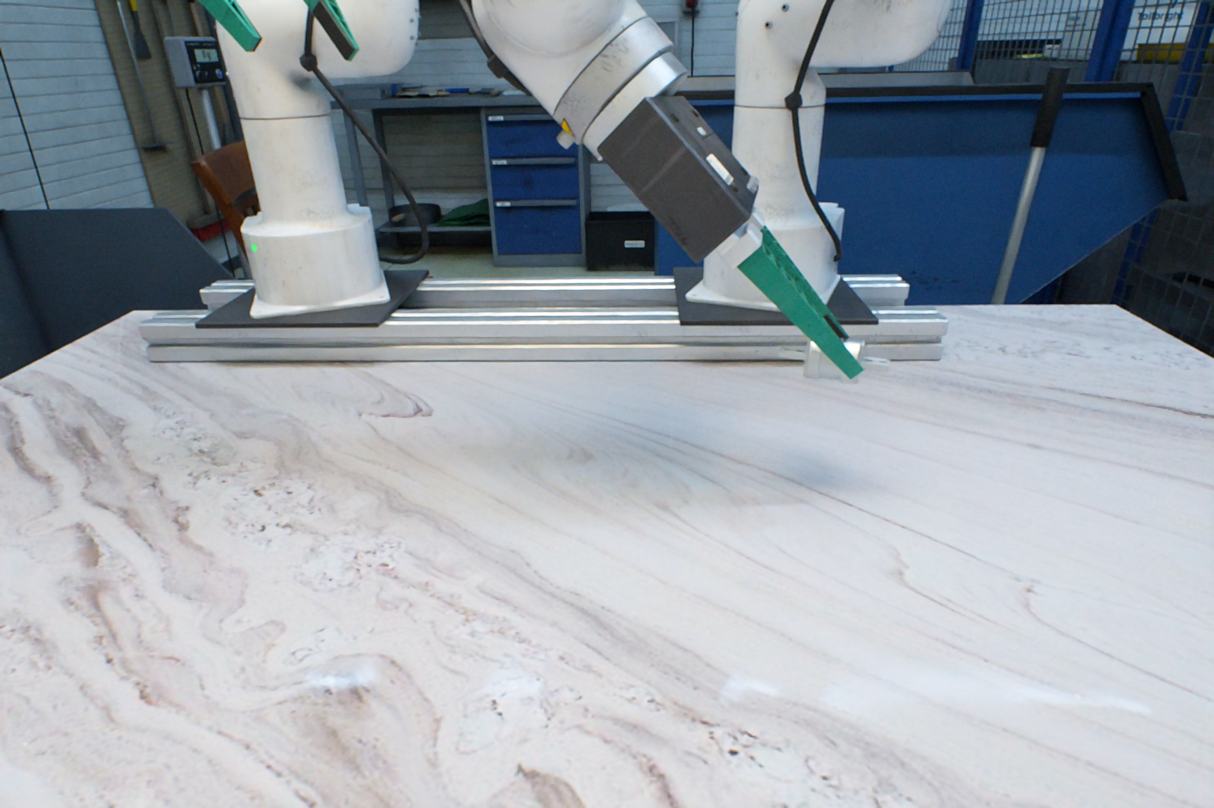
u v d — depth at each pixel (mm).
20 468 532
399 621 379
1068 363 660
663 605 385
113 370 698
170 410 615
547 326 675
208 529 457
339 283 696
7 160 2638
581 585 401
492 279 804
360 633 371
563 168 3771
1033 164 1202
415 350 693
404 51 632
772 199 647
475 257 4239
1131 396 596
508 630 371
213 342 708
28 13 2722
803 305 413
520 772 298
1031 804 279
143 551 438
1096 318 764
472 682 341
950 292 1519
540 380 653
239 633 373
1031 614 372
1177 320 2064
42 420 603
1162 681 331
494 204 3875
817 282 673
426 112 4085
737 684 336
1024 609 376
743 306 677
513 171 3792
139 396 642
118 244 2589
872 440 540
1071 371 644
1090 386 615
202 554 434
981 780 289
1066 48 2298
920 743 305
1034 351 687
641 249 3842
